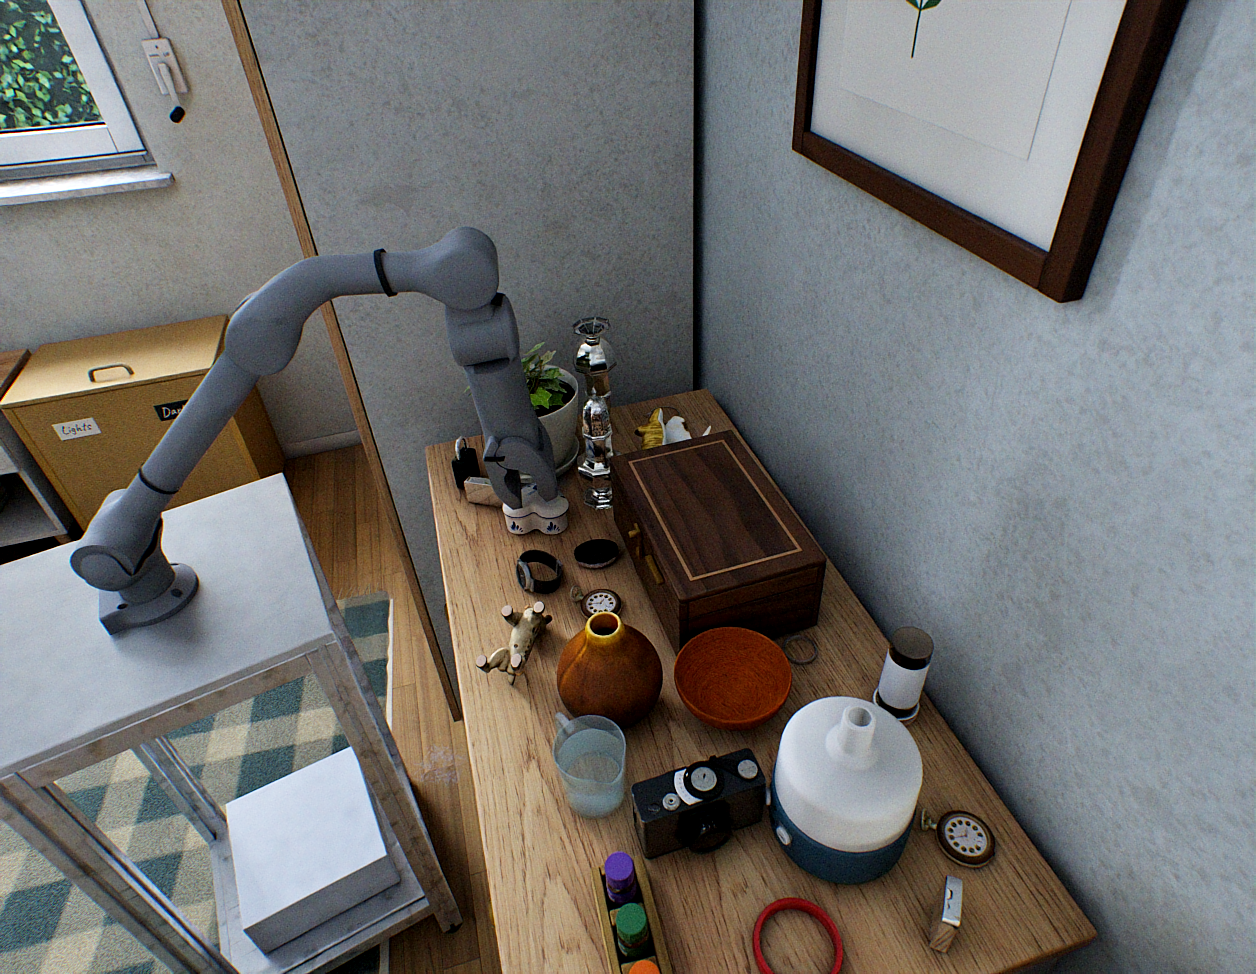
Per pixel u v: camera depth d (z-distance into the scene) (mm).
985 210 586
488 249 776
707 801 659
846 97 733
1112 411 526
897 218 715
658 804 659
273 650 908
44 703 865
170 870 1579
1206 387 457
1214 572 478
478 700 834
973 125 579
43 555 1064
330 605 1320
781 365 1039
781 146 904
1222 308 438
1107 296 509
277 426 2635
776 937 634
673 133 1103
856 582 961
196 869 1577
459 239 762
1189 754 526
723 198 1108
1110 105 456
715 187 1128
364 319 1135
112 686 879
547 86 1018
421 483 1336
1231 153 416
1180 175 445
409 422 1258
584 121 1058
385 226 1065
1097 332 523
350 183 1020
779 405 1075
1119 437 525
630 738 788
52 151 2082
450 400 1256
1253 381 430
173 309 2312
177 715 882
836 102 751
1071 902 644
